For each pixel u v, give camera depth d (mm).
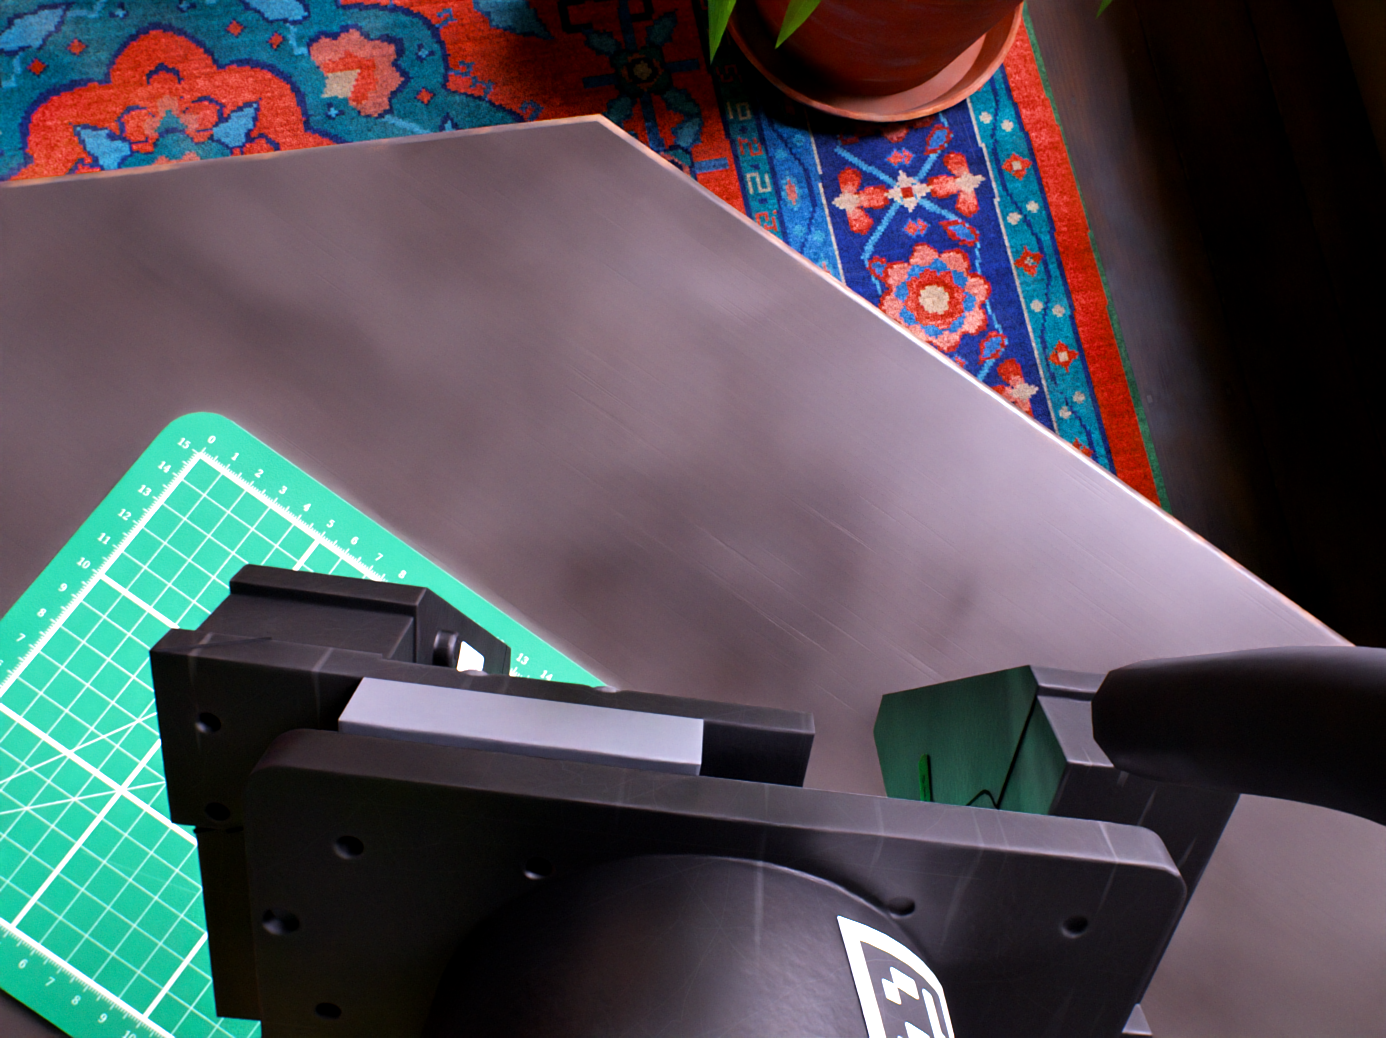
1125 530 357
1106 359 1145
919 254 1139
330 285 339
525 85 1118
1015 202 1161
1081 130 1194
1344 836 349
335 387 334
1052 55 1205
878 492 349
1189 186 1200
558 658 327
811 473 347
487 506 334
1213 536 1136
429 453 334
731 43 1152
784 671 336
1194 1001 335
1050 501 355
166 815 307
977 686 161
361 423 333
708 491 342
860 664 339
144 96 1070
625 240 352
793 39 1069
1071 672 140
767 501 344
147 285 332
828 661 338
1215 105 1219
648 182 356
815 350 354
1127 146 1198
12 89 1055
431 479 333
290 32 1098
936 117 1166
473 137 352
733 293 354
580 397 342
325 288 339
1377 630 1142
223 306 334
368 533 326
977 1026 114
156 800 307
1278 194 1211
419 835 101
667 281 352
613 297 349
